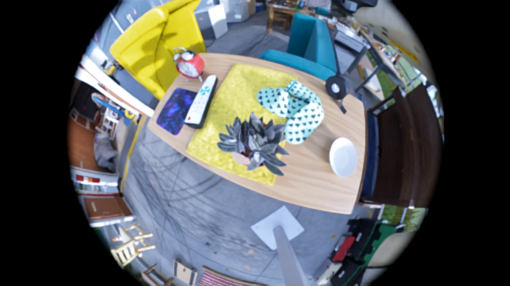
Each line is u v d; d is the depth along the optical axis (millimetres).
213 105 311
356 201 896
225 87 331
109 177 818
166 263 598
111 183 845
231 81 338
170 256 690
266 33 2063
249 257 807
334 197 225
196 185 1108
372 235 454
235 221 981
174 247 778
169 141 286
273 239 885
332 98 317
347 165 240
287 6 1405
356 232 721
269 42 1892
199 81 352
